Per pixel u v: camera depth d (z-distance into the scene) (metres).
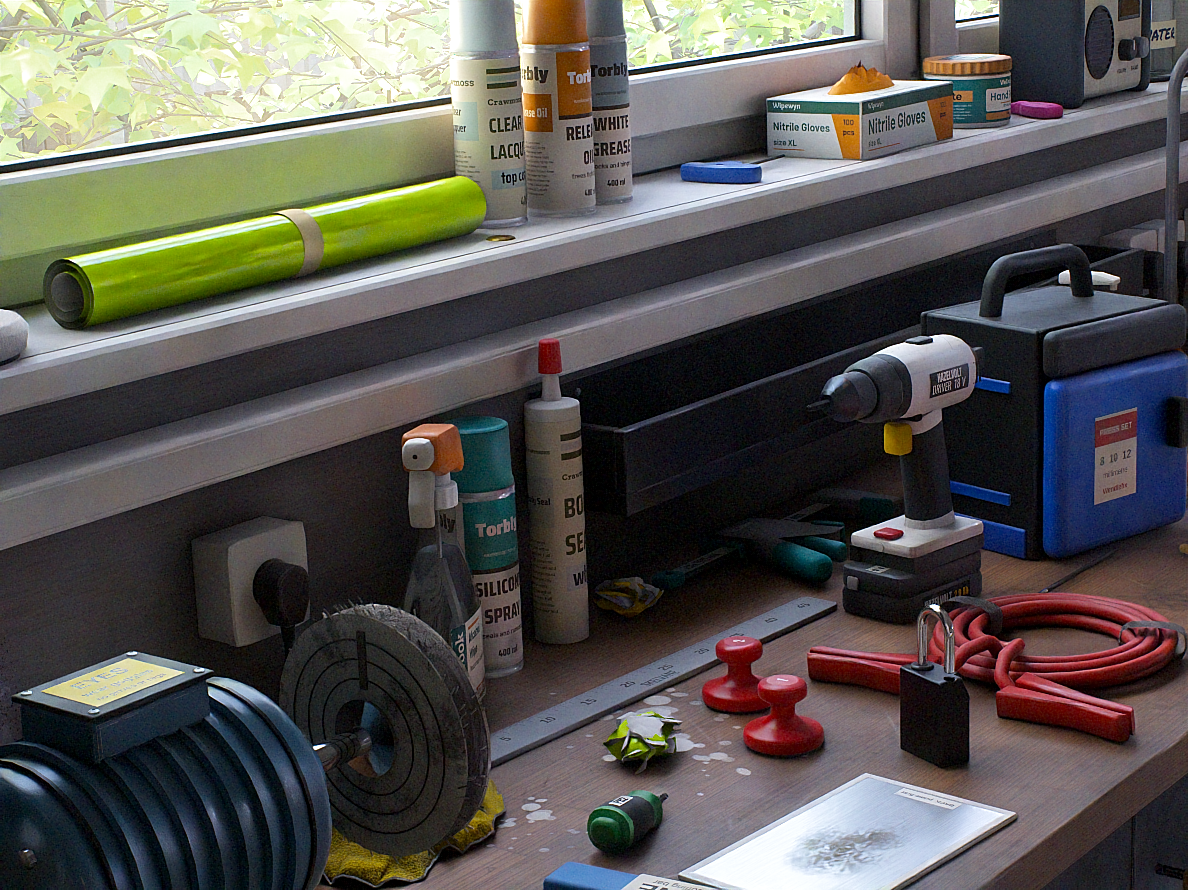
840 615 2.092
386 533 1.978
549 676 1.964
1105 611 2.014
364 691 1.373
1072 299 2.319
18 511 1.587
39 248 1.823
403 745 1.363
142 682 1.211
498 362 1.982
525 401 2.109
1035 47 2.959
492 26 2.112
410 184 2.190
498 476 1.931
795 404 2.261
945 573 2.085
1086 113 2.905
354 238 1.956
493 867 1.591
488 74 2.119
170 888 1.163
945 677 1.731
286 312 1.809
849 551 2.285
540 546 2.028
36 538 1.607
